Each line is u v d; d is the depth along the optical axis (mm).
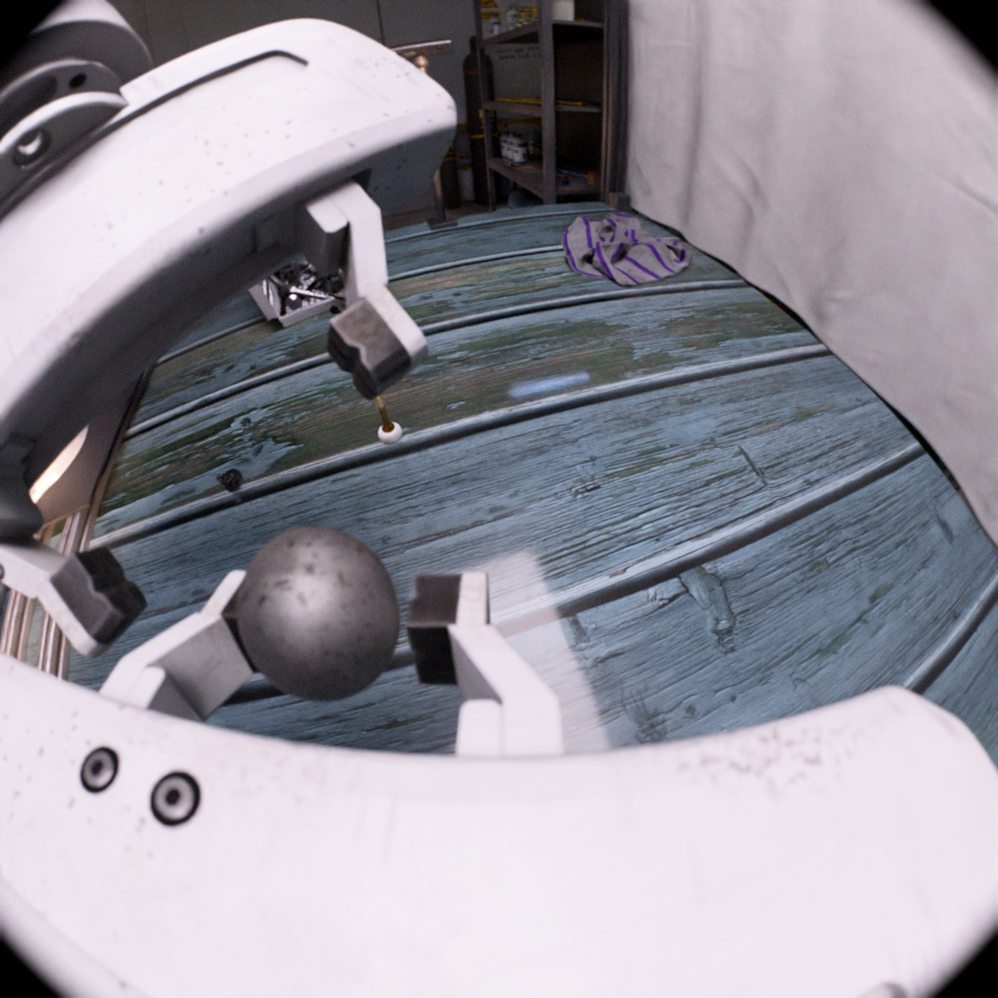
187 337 644
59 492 385
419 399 465
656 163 710
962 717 202
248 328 620
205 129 58
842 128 307
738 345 505
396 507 380
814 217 444
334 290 610
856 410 427
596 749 254
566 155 1781
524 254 689
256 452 437
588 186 1375
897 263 336
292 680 63
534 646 300
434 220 816
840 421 416
